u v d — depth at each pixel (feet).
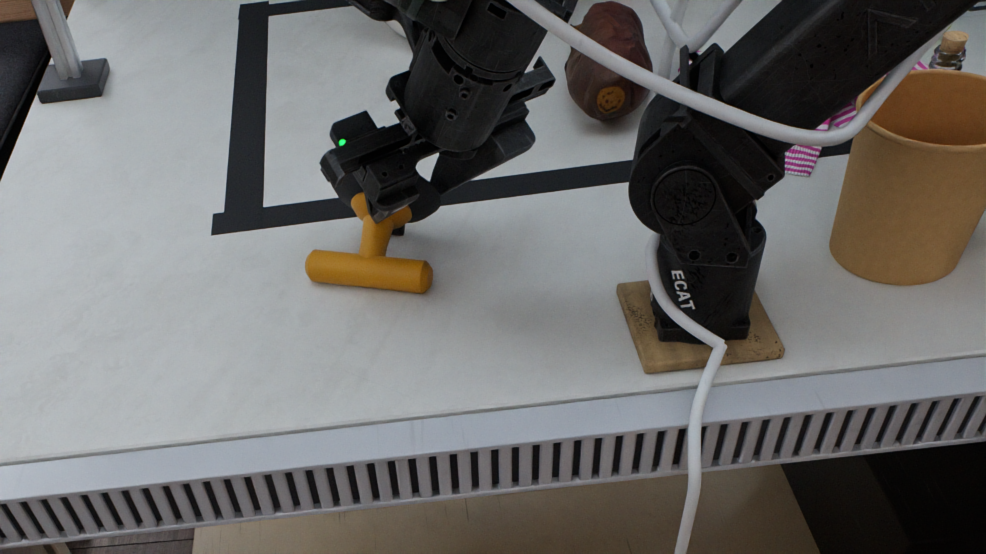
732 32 2.786
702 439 1.834
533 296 2.057
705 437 1.821
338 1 3.193
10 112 5.550
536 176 2.369
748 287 1.786
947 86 1.903
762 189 1.582
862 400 1.779
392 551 4.012
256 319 2.092
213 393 1.943
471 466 1.848
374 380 1.924
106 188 2.523
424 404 1.865
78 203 2.485
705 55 1.597
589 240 2.173
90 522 1.885
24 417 1.947
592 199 2.281
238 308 2.124
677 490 4.090
